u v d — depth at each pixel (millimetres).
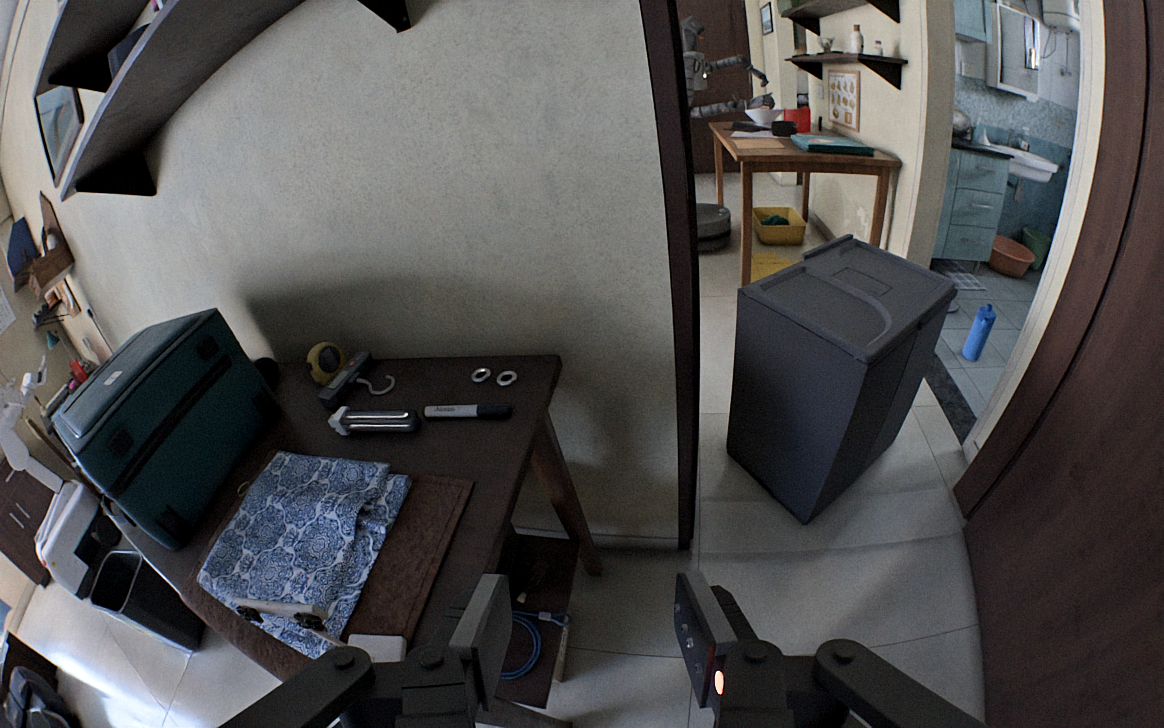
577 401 736
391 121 460
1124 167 254
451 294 631
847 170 1445
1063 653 293
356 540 396
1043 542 480
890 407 900
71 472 1323
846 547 934
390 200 538
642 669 804
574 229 531
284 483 469
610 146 453
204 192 558
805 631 789
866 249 996
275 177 529
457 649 73
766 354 923
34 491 863
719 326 1845
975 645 584
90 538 992
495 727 714
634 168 465
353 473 468
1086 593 300
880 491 1036
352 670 57
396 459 501
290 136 480
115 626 753
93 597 550
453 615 90
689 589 97
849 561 900
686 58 1746
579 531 850
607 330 626
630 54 378
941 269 1952
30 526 759
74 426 290
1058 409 512
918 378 949
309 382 694
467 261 588
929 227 1327
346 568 367
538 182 496
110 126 280
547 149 466
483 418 541
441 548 384
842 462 881
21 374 942
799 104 2992
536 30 372
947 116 1028
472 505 429
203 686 685
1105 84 223
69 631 607
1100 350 385
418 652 67
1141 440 256
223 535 387
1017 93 1269
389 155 493
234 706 661
